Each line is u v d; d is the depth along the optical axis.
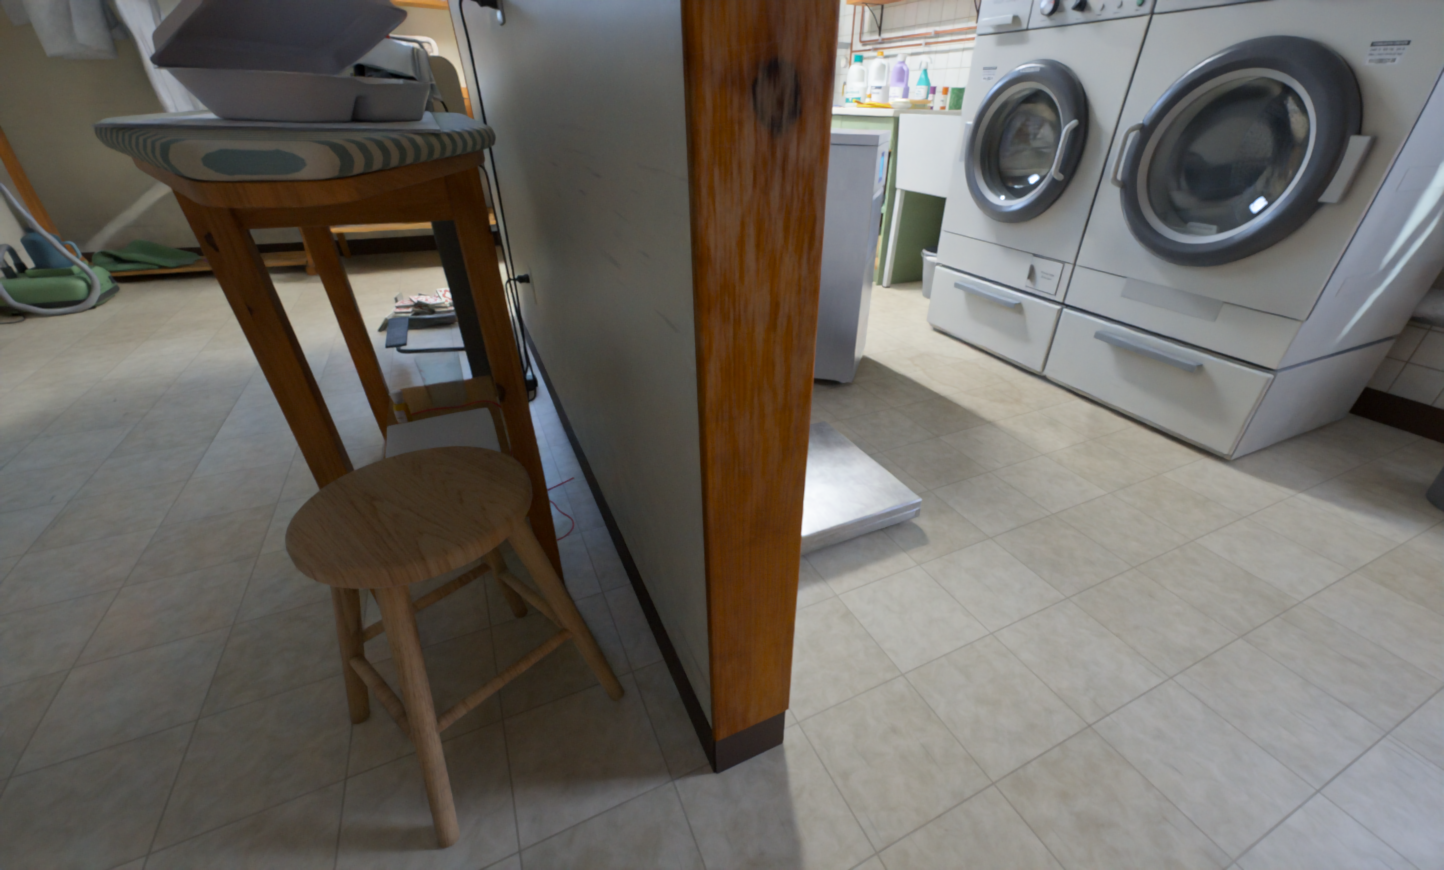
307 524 0.728
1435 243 1.635
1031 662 1.115
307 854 0.816
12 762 0.921
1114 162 1.748
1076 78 1.892
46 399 1.976
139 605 1.202
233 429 1.828
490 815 0.860
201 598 1.220
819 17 0.440
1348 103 1.330
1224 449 1.737
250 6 0.605
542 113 0.993
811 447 1.641
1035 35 1.976
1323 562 1.382
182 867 0.802
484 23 1.407
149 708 1.005
